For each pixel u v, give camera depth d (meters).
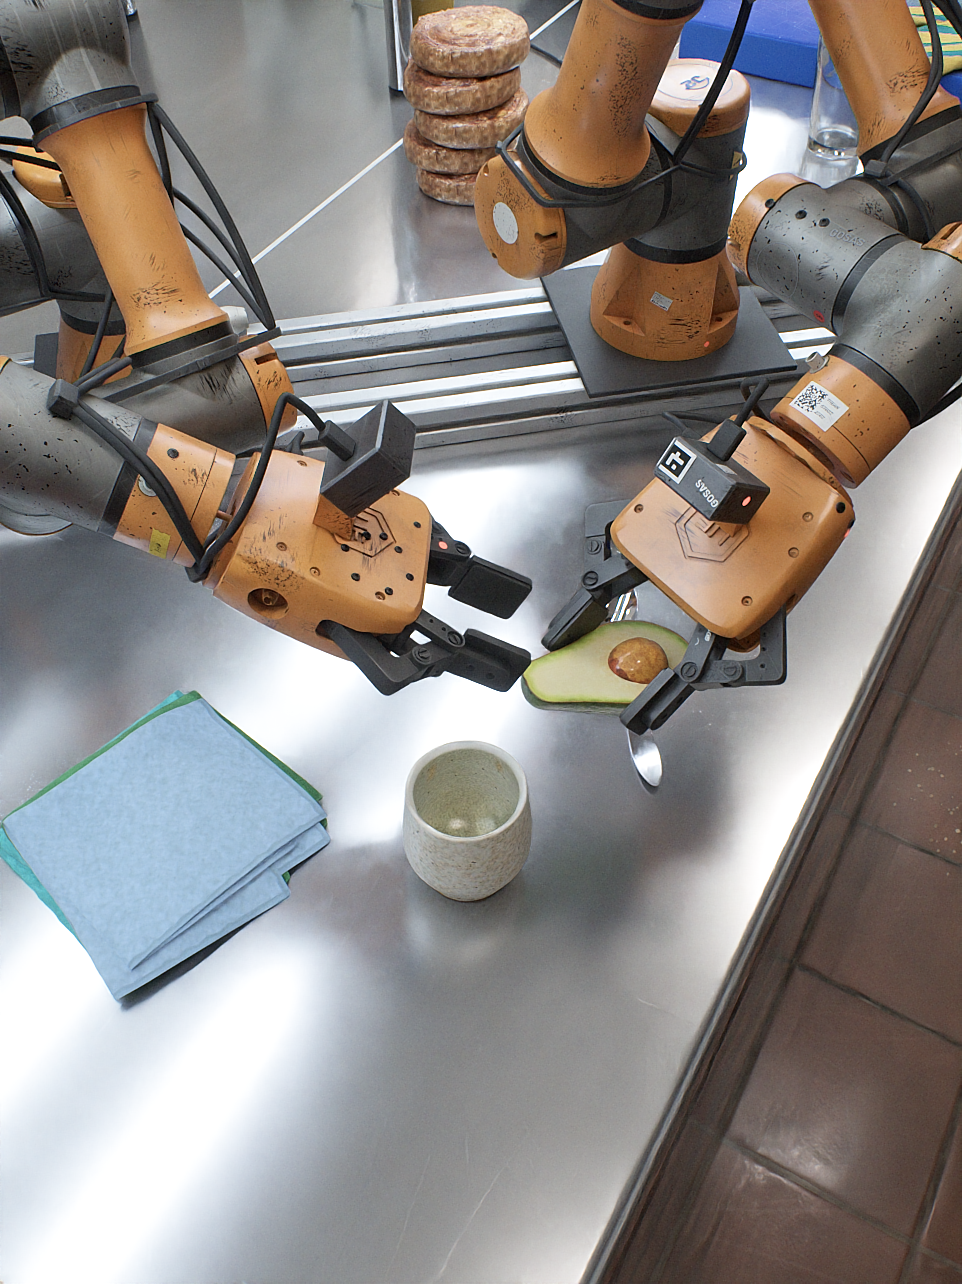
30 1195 0.621
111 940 0.690
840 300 0.646
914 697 1.863
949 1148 1.426
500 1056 0.667
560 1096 0.652
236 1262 0.600
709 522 0.634
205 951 0.709
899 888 1.649
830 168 1.290
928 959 1.581
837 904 1.634
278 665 0.849
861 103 0.707
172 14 1.558
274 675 0.843
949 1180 1.402
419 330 1.042
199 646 0.861
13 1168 0.630
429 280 1.158
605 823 0.763
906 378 0.615
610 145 0.788
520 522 0.941
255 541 0.576
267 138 1.343
